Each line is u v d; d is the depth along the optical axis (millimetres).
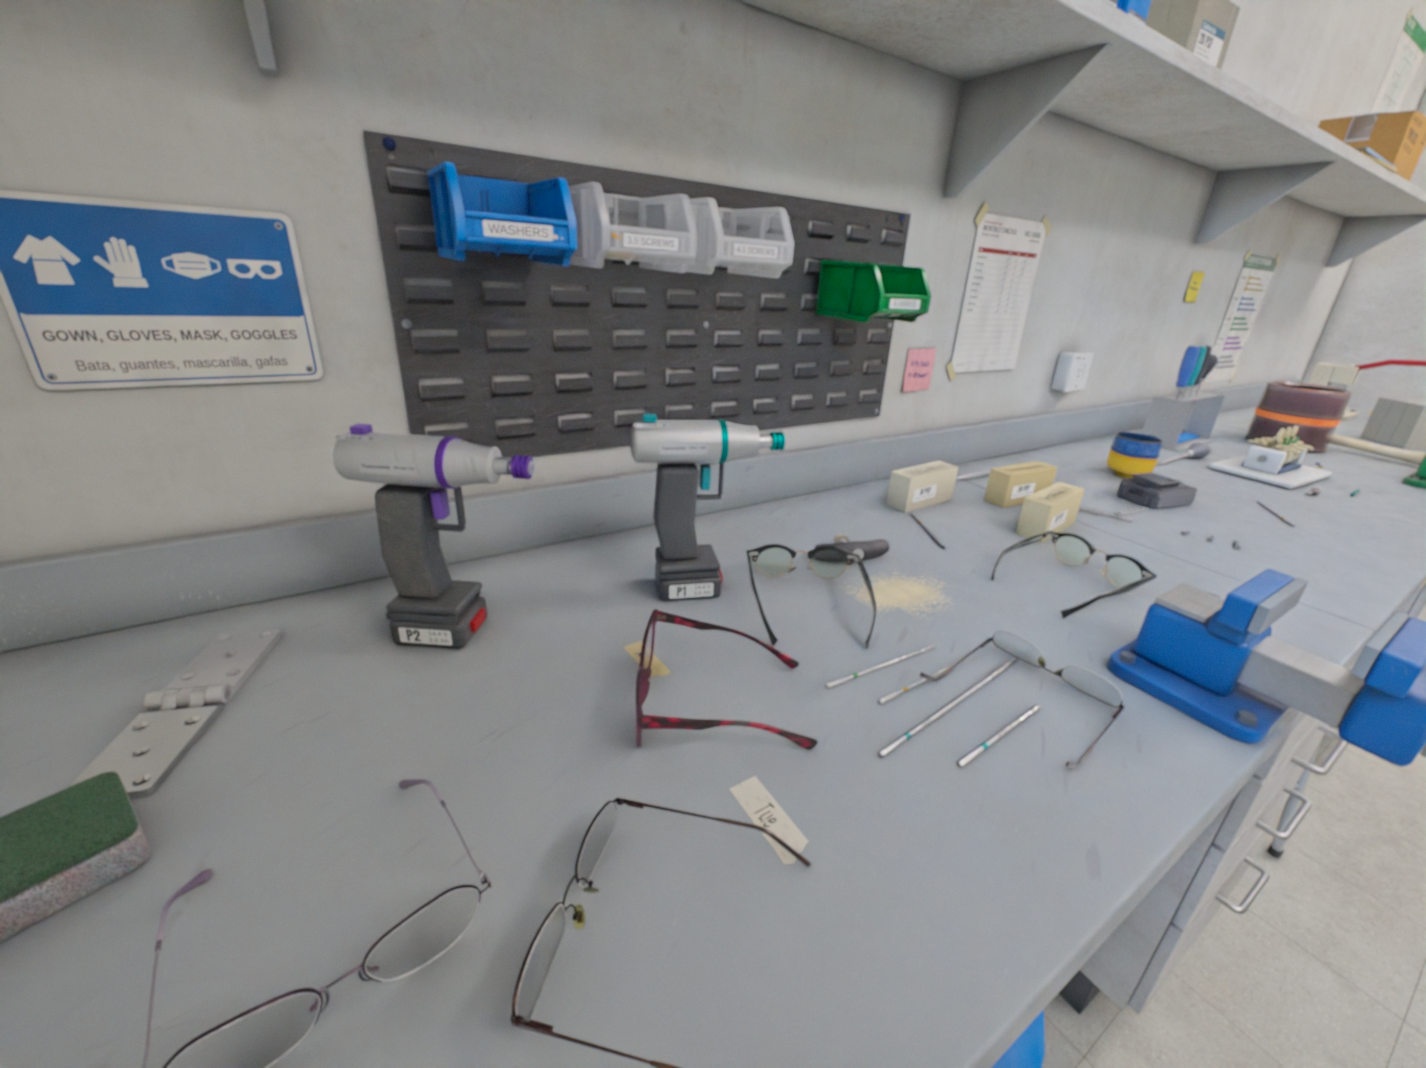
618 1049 277
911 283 835
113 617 544
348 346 588
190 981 293
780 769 439
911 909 346
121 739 423
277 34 487
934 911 346
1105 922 347
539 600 639
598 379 738
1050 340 1276
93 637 539
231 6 468
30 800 381
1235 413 1955
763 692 519
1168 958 940
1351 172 1336
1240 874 1184
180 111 472
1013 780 441
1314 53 1483
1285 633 661
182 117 474
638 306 730
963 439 1192
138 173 472
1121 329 1430
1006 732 484
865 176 860
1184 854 893
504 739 451
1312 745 1044
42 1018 276
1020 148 1018
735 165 745
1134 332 1471
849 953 322
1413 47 1816
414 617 539
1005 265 1101
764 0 667
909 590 704
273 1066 264
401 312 598
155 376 515
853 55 782
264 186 514
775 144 765
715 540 807
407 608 536
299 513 615
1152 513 1004
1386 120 1452
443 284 614
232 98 486
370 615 595
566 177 639
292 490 604
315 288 558
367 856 358
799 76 751
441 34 544
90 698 468
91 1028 273
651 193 695
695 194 724
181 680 483
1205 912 1021
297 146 517
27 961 297
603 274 697
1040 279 1180
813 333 908
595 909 336
